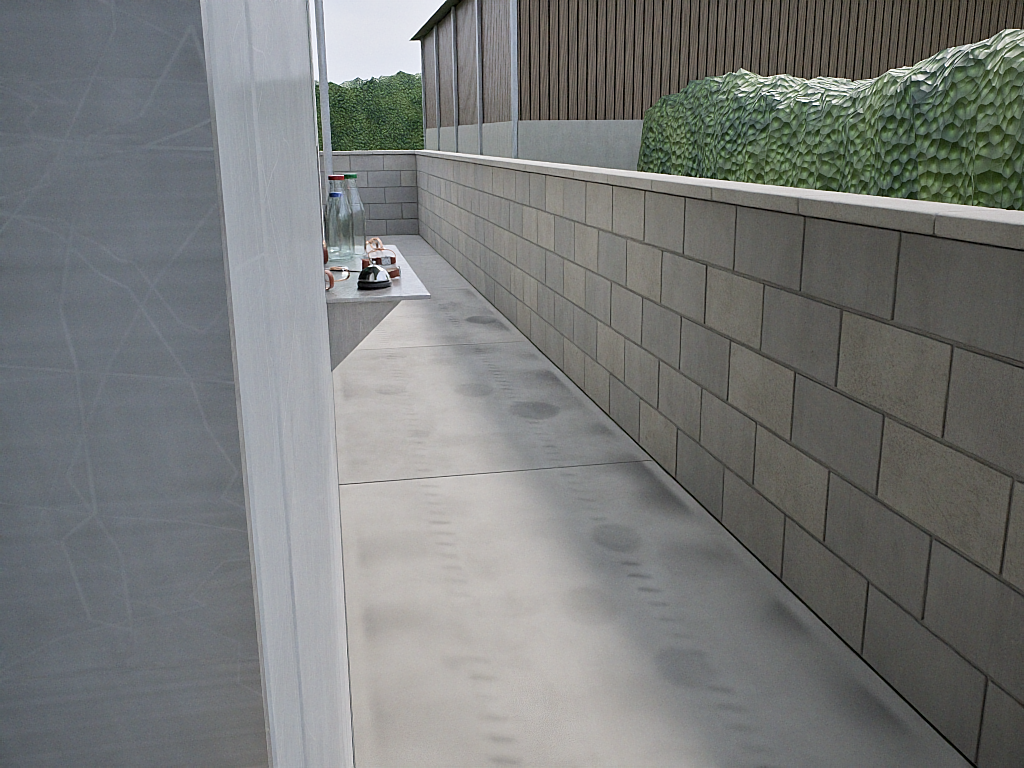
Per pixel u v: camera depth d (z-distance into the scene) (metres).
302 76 0.587
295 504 0.162
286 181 0.212
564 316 5.337
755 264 2.919
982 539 1.960
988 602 1.953
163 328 0.073
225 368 0.075
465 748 2.113
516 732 2.167
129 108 0.069
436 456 4.049
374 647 2.536
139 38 0.068
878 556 2.345
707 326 3.340
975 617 1.997
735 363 3.110
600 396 4.713
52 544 0.075
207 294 0.073
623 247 4.205
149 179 0.070
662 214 3.697
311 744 0.166
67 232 0.070
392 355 5.938
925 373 2.115
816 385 2.597
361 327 2.305
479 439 4.270
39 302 0.071
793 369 2.735
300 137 0.404
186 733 0.082
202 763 0.083
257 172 0.117
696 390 3.461
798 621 2.646
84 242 0.070
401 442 4.240
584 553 3.092
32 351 0.071
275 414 0.123
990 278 1.889
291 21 0.368
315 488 0.297
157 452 0.075
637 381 4.125
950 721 2.101
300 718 0.137
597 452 4.077
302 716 0.147
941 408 2.066
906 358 2.181
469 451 4.108
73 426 0.073
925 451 2.132
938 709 2.142
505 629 2.621
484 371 5.507
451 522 3.353
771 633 2.584
